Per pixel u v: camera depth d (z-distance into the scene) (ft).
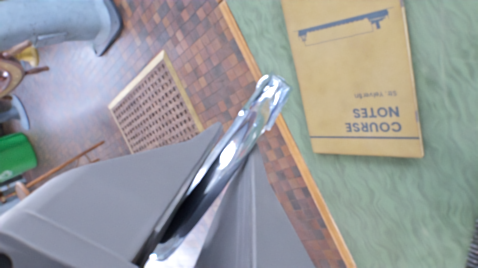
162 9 6.222
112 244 0.175
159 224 0.209
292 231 0.279
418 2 1.035
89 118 10.064
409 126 1.161
